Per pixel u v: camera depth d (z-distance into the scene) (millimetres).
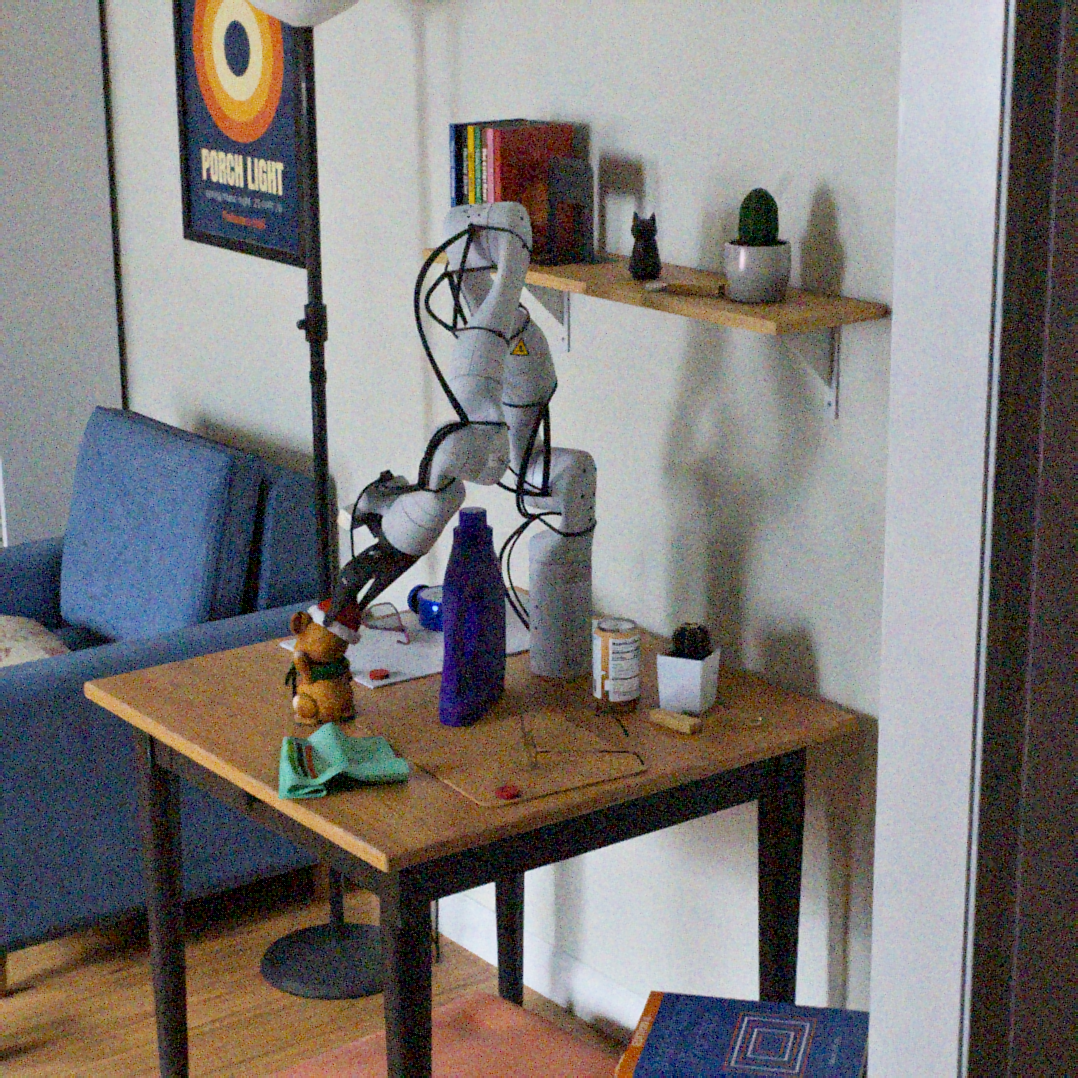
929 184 2132
